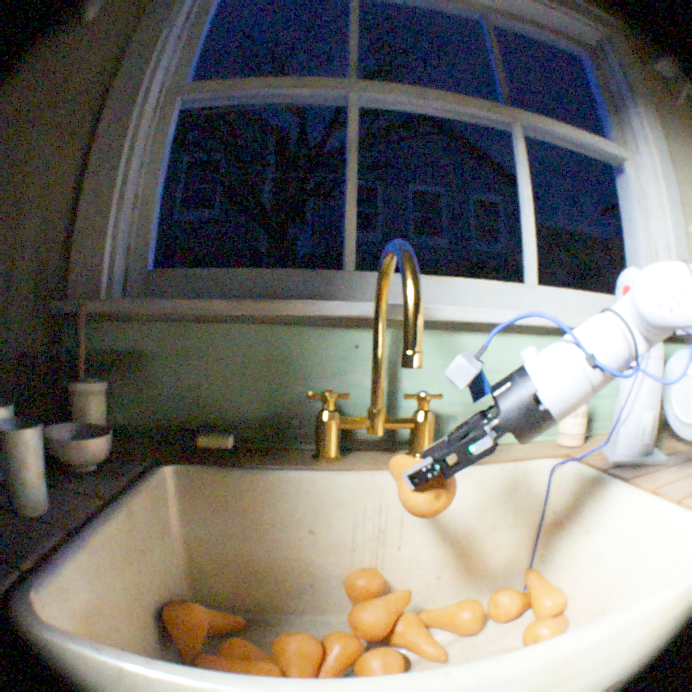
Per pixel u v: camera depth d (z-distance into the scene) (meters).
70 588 0.239
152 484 0.502
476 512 0.621
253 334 0.717
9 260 0.674
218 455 0.652
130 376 0.696
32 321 0.685
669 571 0.308
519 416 0.366
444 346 0.749
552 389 0.352
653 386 0.540
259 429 0.720
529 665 0.171
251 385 0.718
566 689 0.173
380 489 0.606
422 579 0.615
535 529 0.634
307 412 0.728
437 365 0.748
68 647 0.146
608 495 0.488
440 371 0.749
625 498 0.446
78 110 0.681
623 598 0.380
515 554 0.632
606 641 0.174
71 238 0.692
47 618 0.186
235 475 0.586
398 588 0.612
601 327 0.338
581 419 0.693
